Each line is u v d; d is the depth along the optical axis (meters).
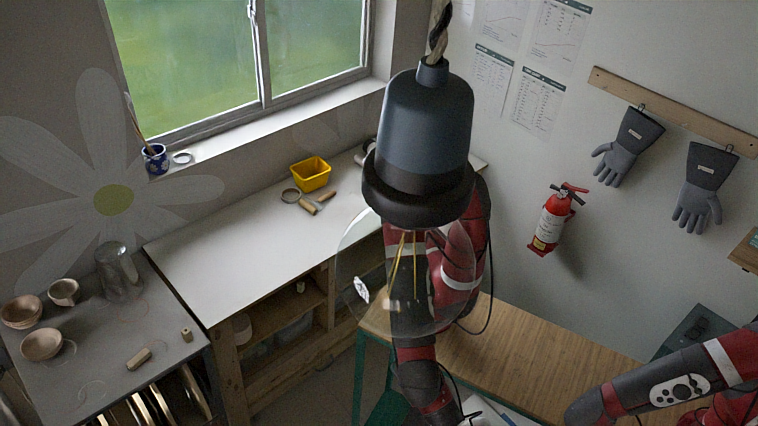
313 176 2.389
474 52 2.478
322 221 2.323
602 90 2.097
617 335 2.559
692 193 1.947
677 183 2.032
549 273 2.718
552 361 1.738
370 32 2.566
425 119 0.222
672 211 2.093
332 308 2.447
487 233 1.228
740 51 1.705
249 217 2.313
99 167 1.853
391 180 0.246
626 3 1.897
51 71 1.589
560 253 2.607
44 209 1.802
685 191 1.965
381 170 0.250
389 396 2.578
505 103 2.474
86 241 1.976
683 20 1.787
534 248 2.530
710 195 1.910
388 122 0.233
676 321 2.287
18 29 1.478
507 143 2.565
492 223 2.875
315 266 2.142
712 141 1.877
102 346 1.833
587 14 2.015
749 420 1.271
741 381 1.027
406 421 2.387
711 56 1.770
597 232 2.395
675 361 1.069
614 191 2.245
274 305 2.311
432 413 1.231
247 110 2.352
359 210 2.389
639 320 2.427
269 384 2.511
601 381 1.697
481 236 1.244
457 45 2.542
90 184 1.865
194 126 2.213
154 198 2.076
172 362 1.805
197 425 2.134
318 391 2.736
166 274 2.058
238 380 2.236
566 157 2.350
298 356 2.475
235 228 2.259
